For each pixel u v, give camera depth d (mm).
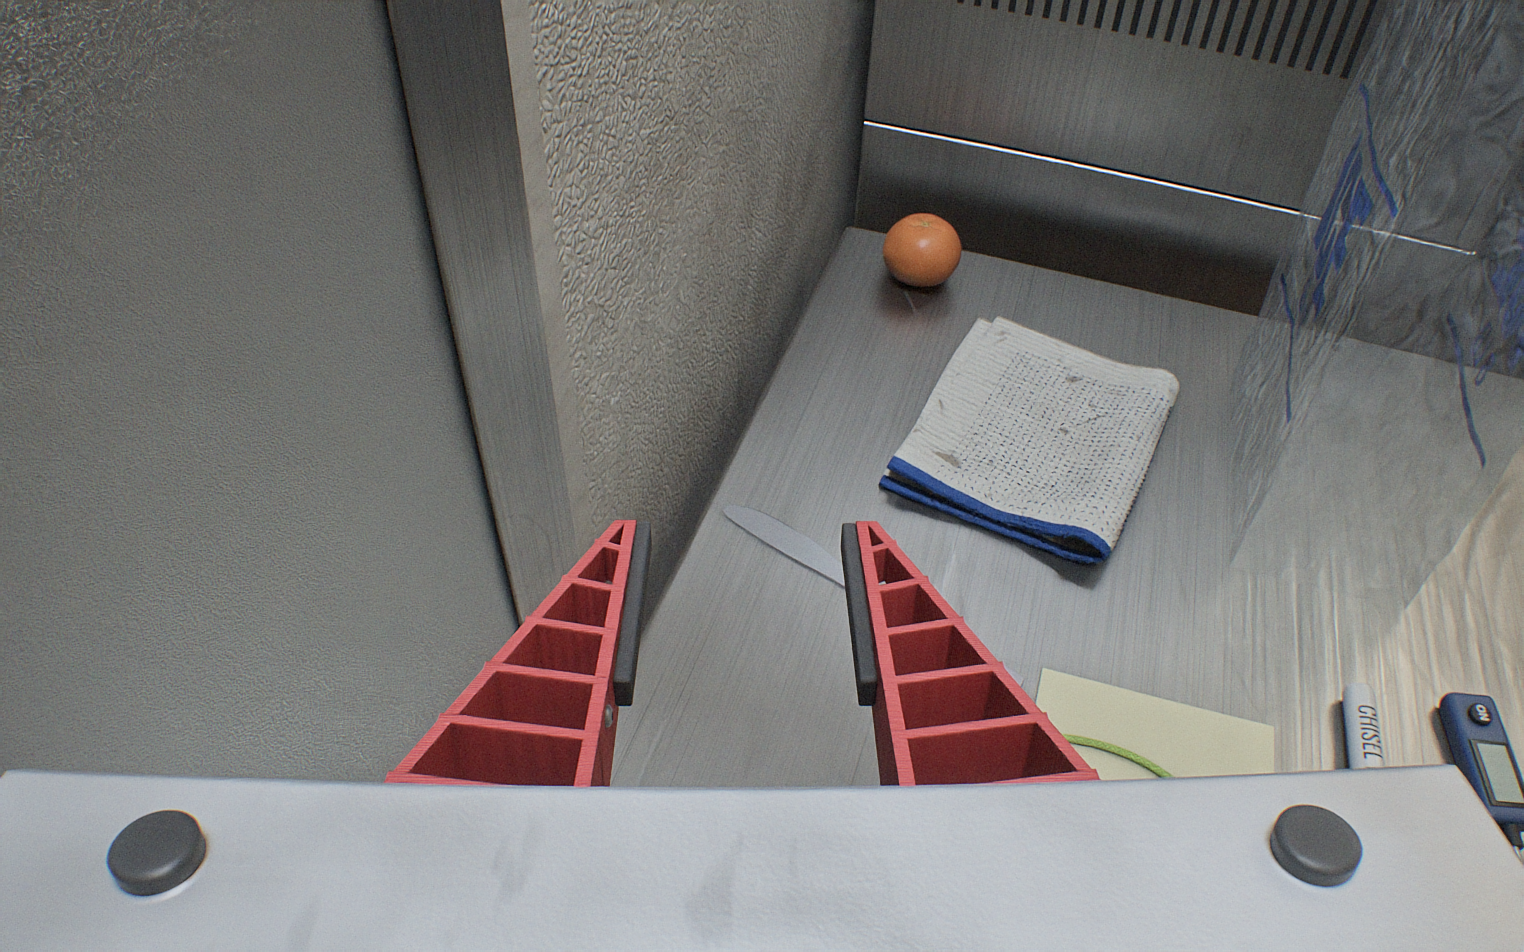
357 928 63
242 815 69
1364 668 619
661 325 617
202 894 64
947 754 114
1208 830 71
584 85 442
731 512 686
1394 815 72
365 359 337
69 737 246
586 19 427
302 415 312
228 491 286
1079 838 71
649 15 488
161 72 228
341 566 351
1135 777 560
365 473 353
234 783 72
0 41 188
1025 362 791
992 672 122
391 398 358
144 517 257
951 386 764
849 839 70
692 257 641
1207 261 923
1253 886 67
